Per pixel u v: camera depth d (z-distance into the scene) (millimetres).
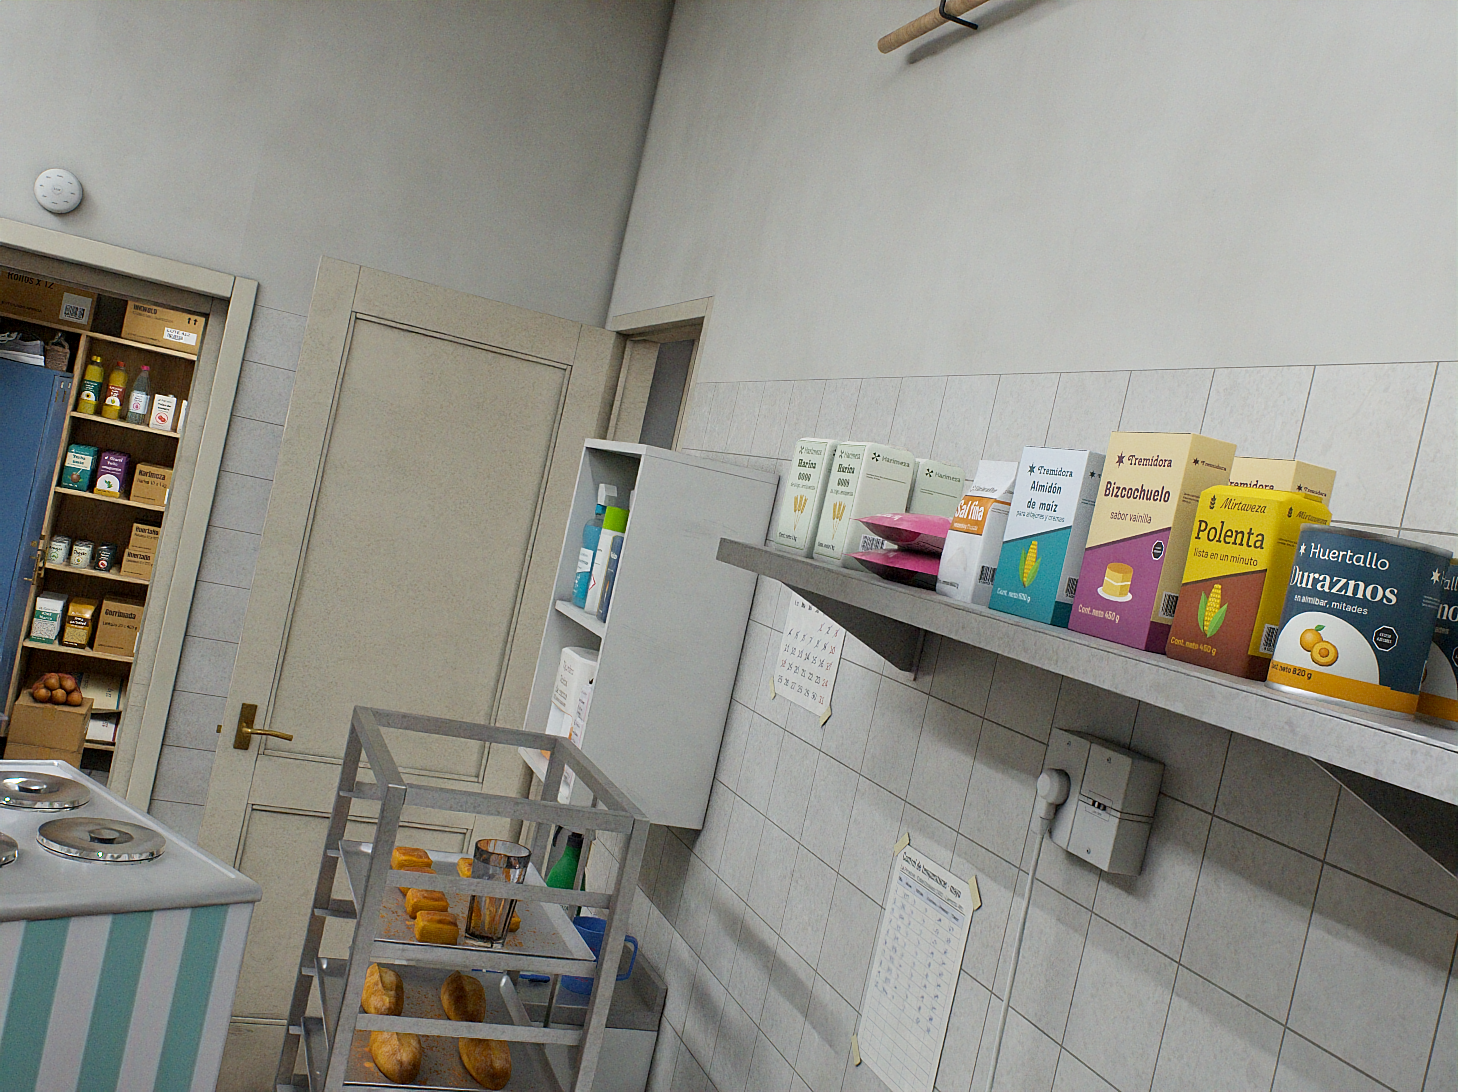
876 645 1992
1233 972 1332
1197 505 1187
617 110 4066
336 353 3695
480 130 3944
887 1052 1876
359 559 3781
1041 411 1835
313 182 3812
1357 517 1300
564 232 4049
